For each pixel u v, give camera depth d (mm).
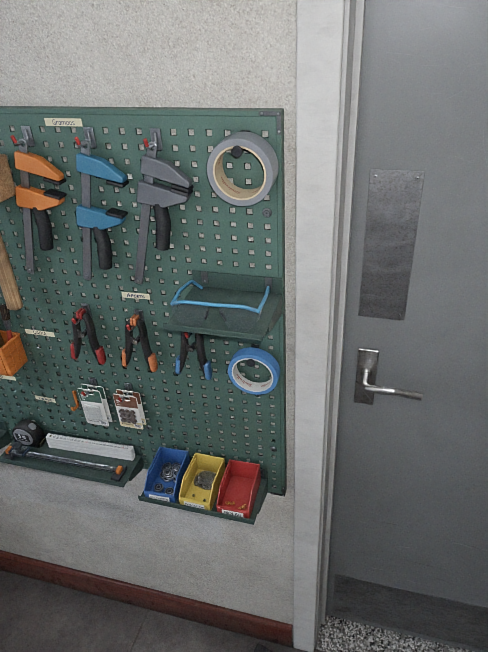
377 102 852
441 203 911
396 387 1147
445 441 1191
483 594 1443
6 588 1844
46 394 1278
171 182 854
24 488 1583
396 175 905
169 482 1225
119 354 1136
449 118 837
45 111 876
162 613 1746
